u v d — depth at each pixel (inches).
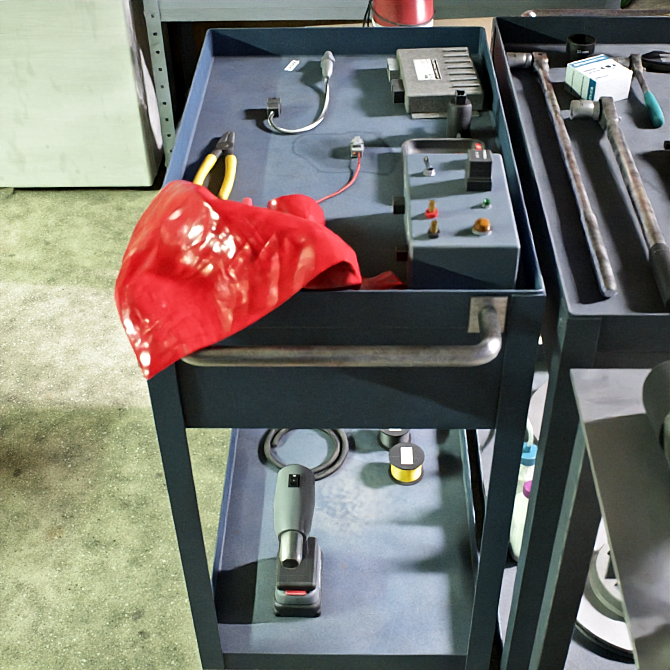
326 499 72.96
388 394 47.06
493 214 44.78
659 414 36.13
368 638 64.07
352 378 46.45
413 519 71.40
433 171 47.32
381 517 71.60
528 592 53.91
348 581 67.46
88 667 68.86
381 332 44.61
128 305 42.80
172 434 48.79
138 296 42.86
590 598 65.06
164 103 119.47
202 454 83.99
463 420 48.07
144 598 73.14
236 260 43.10
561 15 67.27
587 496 43.32
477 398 47.11
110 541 77.18
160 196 48.31
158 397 47.19
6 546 76.94
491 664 68.53
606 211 50.82
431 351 41.09
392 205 51.55
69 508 79.75
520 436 48.37
